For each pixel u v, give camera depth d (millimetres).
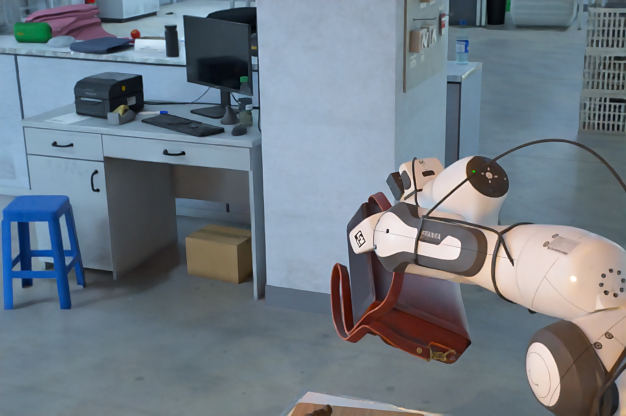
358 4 4073
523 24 12519
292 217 4480
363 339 4318
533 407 3764
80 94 4928
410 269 1439
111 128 4718
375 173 4267
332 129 4280
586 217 5774
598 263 1138
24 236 4855
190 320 4529
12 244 5499
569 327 1093
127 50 5910
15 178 6288
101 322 4528
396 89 4130
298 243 4508
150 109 5086
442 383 3943
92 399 3872
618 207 5934
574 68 9977
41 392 3934
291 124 4344
